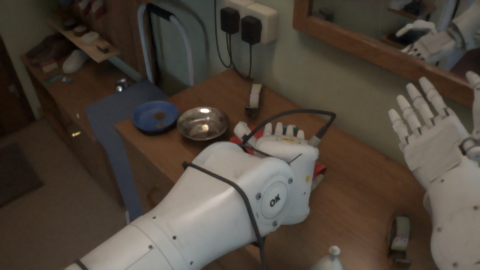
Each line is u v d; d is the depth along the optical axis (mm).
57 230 1630
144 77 1518
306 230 670
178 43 1256
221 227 360
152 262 327
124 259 321
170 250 337
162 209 368
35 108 2189
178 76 1363
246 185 369
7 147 2038
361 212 695
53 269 1485
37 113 2214
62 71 1775
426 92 495
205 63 1188
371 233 660
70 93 1631
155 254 330
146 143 851
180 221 353
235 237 373
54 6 1974
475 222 314
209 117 884
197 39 1159
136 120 888
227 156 421
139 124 886
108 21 1541
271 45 924
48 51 1829
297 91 931
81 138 1614
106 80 1700
